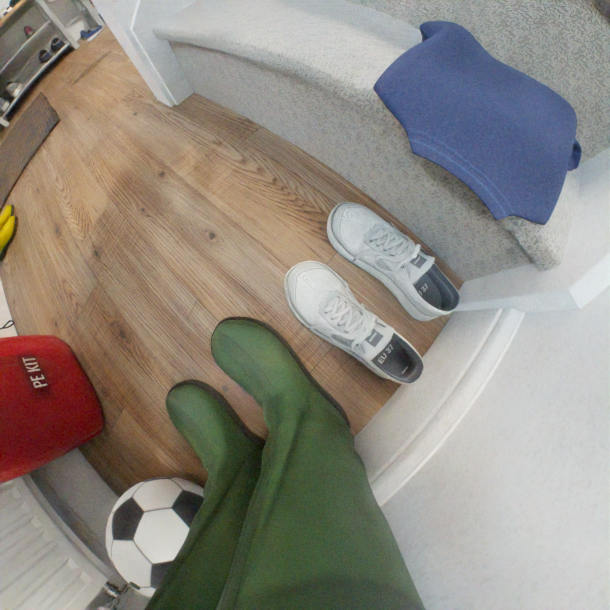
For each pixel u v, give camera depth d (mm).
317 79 199
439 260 376
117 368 359
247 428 344
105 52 472
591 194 145
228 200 385
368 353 280
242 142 397
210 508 177
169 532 185
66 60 498
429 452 205
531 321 199
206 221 382
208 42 210
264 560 63
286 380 281
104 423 347
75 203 392
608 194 118
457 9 133
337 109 250
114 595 124
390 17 197
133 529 167
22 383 197
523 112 139
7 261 382
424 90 147
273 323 367
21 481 148
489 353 224
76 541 156
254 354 308
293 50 185
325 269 337
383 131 237
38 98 455
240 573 55
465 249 305
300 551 66
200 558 111
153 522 186
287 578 52
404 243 294
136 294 371
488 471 132
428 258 285
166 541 173
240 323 327
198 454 283
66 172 403
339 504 106
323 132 312
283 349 328
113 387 355
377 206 384
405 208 341
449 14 146
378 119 225
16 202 402
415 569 104
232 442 293
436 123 156
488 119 146
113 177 396
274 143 396
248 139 398
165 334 365
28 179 409
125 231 382
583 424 85
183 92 394
